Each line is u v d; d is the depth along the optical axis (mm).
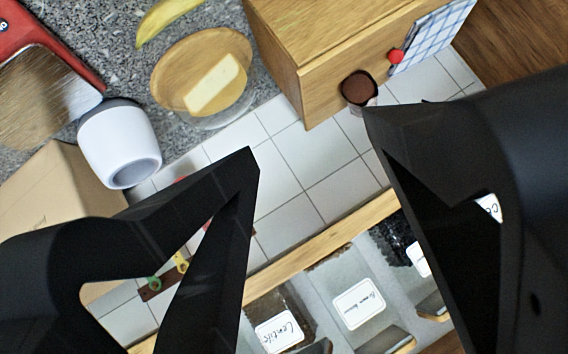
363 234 697
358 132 730
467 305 52
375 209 470
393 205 468
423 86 731
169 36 510
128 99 588
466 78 722
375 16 444
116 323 717
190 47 538
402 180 74
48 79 395
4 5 293
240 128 764
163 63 534
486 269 55
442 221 64
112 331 715
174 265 726
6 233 552
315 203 713
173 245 62
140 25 442
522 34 534
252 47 662
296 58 448
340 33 446
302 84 474
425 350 627
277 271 471
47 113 445
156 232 59
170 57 530
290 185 727
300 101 587
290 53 451
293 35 455
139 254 54
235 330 75
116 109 529
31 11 337
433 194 69
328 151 730
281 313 530
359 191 707
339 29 447
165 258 59
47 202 537
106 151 509
